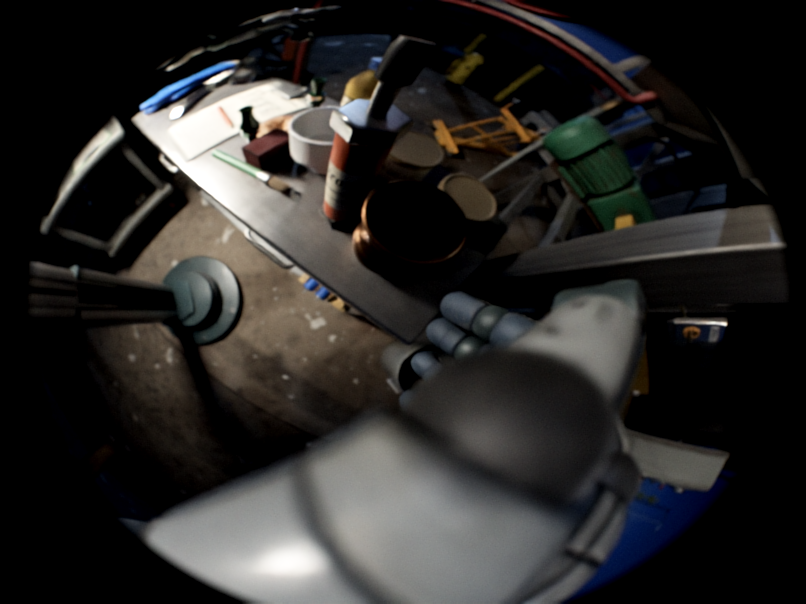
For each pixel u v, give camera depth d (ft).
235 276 3.088
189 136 0.583
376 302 1.116
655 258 0.484
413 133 0.880
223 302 2.921
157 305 1.836
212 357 2.931
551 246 1.116
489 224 1.400
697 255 0.315
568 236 4.809
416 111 4.396
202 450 2.568
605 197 1.910
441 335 0.286
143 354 2.272
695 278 0.370
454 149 4.378
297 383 3.506
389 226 1.091
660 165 2.424
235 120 0.703
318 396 3.633
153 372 2.349
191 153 0.634
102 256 1.629
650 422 2.896
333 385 3.742
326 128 0.835
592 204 2.143
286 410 3.396
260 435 3.151
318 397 3.632
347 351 3.852
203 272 2.759
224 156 0.713
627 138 1.382
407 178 1.021
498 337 0.200
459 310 0.239
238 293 3.027
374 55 3.709
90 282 0.614
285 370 3.438
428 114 4.543
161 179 1.657
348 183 0.632
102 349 1.676
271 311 3.374
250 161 0.785
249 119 0.561
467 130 5.050
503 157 5.532
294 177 0.938
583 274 0.828
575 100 5.344
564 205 2.164
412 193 0.768
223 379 2.987
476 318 0.225
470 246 1.332
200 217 2.751
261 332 3.303
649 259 0.509
